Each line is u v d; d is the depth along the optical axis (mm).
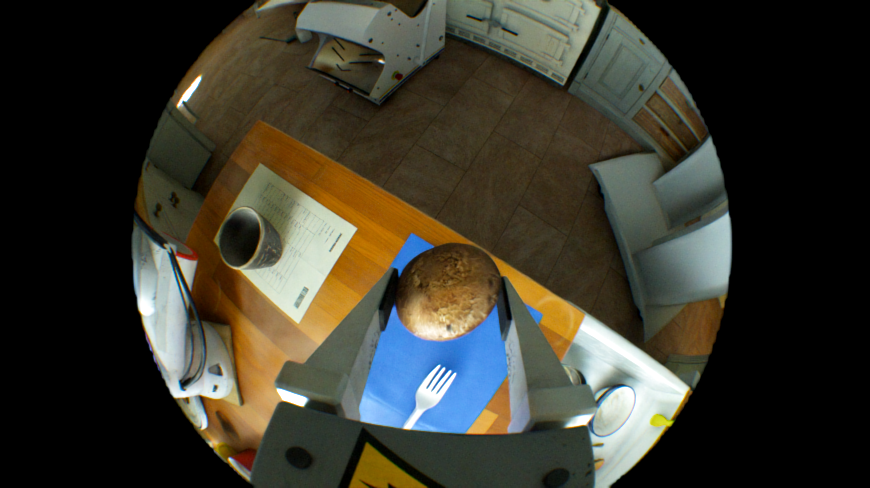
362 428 54
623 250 1190
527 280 399
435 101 1471
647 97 1077
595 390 600
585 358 618
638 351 411
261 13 1903
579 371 537
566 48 1119
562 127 1446
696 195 886
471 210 1347
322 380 70
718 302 1210
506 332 111
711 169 671
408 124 1440
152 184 643
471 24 1328
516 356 93
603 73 1192
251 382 365
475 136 1425
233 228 345
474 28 1346
